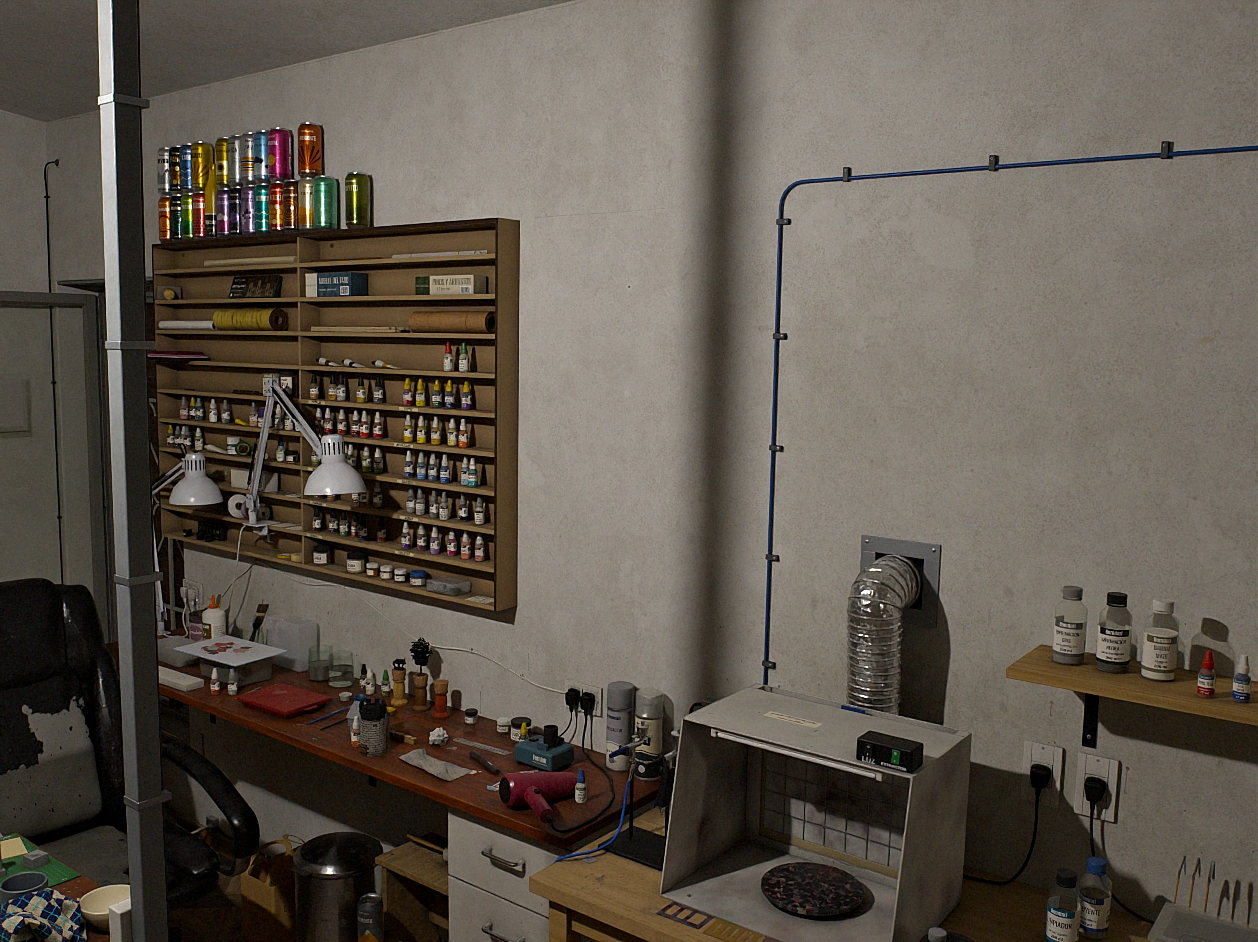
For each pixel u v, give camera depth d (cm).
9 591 300.9
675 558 257.1
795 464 236.0
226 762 380.2
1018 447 206.9
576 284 268.3
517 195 277.5
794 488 236.6
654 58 249.1
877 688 213.1
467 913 253.4
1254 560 184.3
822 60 224.4
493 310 285.0
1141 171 189.9
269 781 365.3
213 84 352.3
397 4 273.8
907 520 221.6
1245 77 179.1
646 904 201.1
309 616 344.2
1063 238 198.8
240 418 357.1
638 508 262.5
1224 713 170.9
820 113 225.7
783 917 196.4
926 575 219.7
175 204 358.5
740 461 244.2
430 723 293.9
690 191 246.3
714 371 246.4
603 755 273.5
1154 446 192.4
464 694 304.3
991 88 204.3
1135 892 200.4
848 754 187.6
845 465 228.9
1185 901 195.2
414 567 311.7
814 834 218.0
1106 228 194.2
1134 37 188.7
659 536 259.4
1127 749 199.3
